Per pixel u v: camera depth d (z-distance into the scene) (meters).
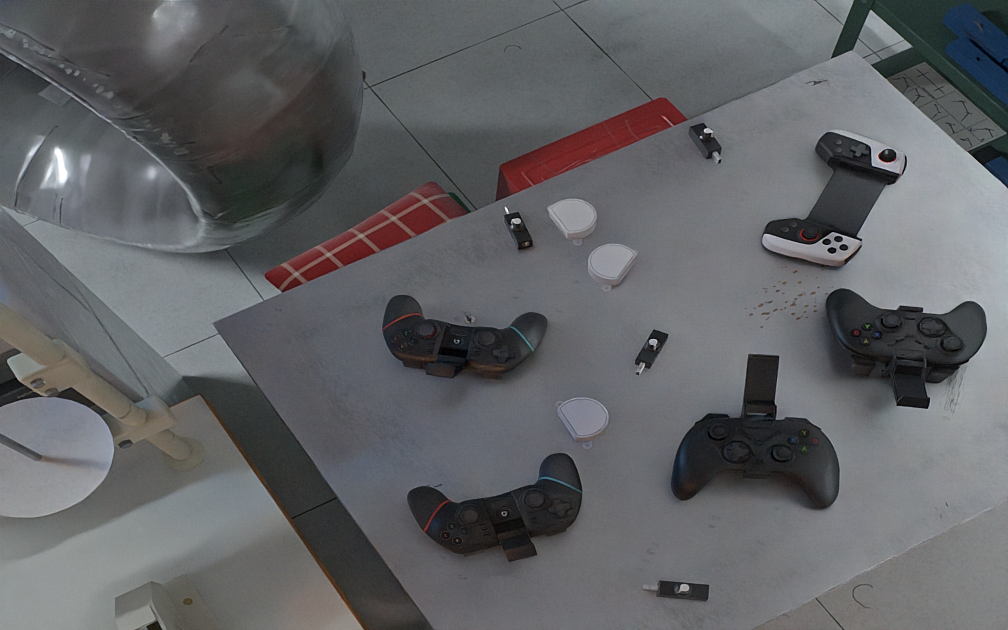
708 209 1.375
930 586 1.878
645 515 1.222
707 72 2.314
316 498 1.969
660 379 1.286
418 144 2.261
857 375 1.282
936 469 1.235
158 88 1.447
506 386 1.288
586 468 1.246
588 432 1.241
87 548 1.184
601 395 1.280
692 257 1.349
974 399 1.266
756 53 2.330
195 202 1.665
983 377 1.277
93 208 2.042
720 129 1.421
